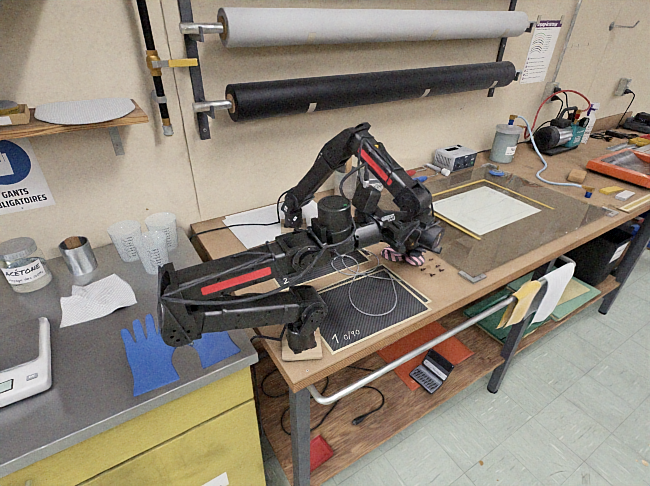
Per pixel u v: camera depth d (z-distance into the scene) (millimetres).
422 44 1469
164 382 759
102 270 1065
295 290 776
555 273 1185
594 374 1896
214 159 1241
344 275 1069
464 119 1813
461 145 1819
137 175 1136
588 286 2060
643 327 2183
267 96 1085
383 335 880
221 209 1343
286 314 740
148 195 1182
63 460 721
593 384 1846
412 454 1541
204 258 1403
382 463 1509
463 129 1845
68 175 1040
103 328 880
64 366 788
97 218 1134
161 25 990
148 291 994
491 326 1794
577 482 1464
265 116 1126
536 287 1136
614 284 2129
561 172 1768
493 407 1729
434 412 1702
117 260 1107
